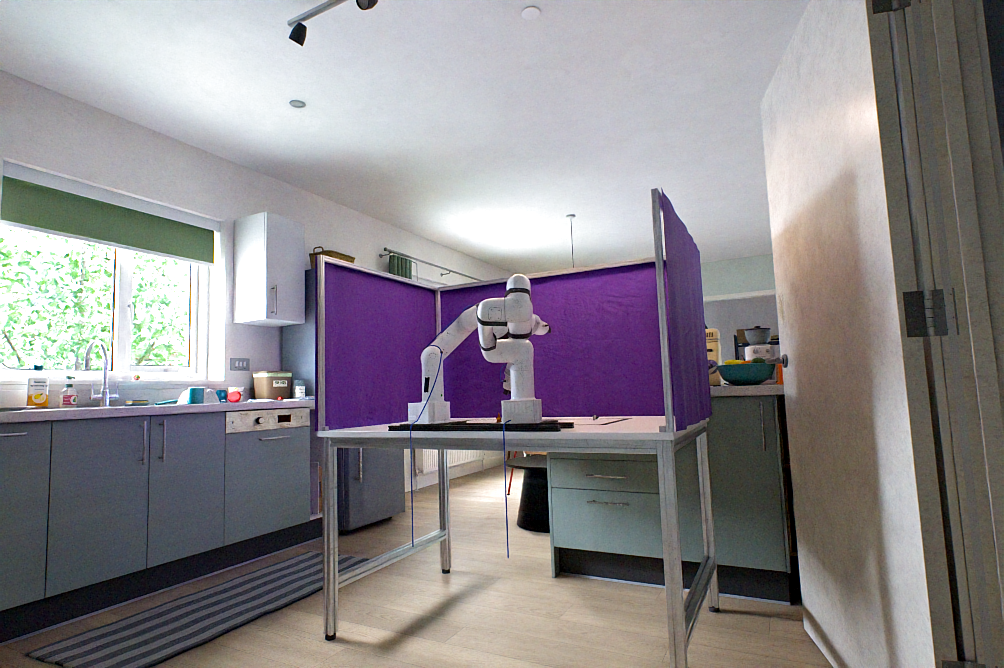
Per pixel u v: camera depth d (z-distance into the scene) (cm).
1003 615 110.1
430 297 295.2
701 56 277.7
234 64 270.9
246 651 201.2
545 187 449.6
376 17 240.8
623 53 273.0
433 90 300.3
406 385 271.9
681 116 338.9
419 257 571.3
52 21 236.3
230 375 367.1
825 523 173.6
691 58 279.1
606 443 163.4
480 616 225.4
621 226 565.8
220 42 254.0
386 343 258.8
